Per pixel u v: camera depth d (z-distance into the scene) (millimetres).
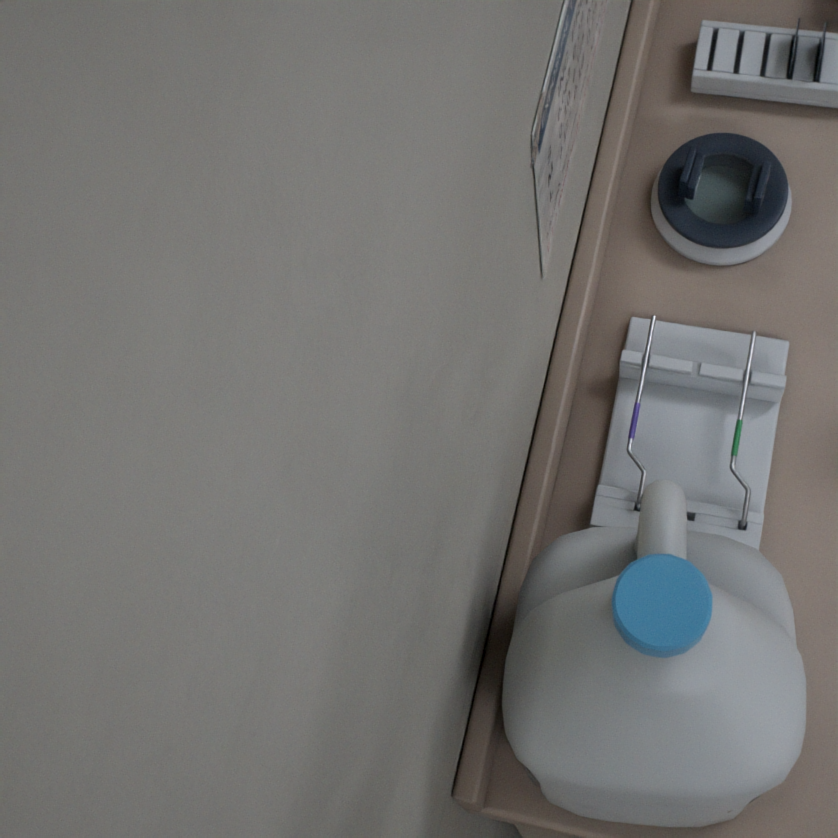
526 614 788
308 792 480
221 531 337
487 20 533
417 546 594
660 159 1030
